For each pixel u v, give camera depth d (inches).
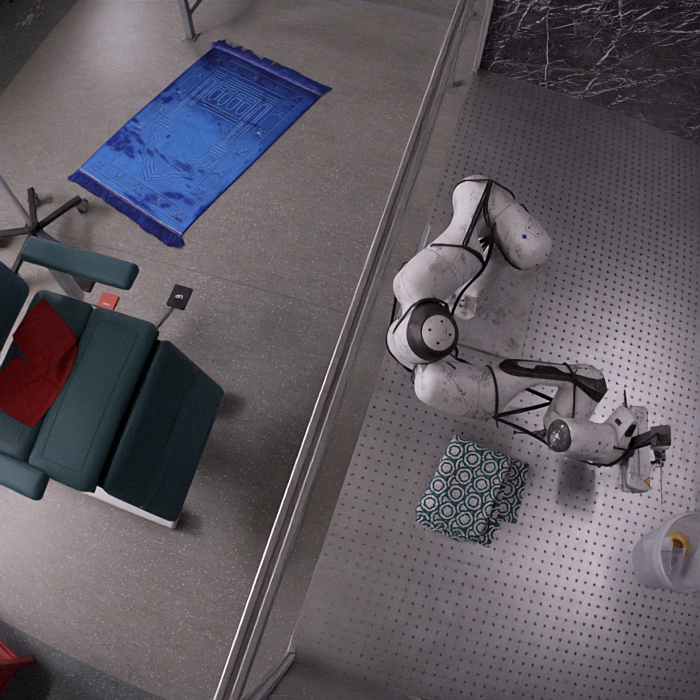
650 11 60.13
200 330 98.02
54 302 75.16
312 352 96.78
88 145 111.84
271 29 122.94
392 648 54.36
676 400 62.79
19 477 58.64
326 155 110.08
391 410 62.48
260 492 89.24
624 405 54.68
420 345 47.85
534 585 56.29
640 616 54.85
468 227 51.51
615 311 66.46
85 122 114.09
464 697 52.55
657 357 64.55
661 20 60.58
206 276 101.37
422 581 56.61
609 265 68.53
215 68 118.33
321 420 22.87
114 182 108.14
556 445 50.80
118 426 70.67
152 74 118.46
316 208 105.97
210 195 106.73
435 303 49.08
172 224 104.67
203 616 82.80
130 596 83.51
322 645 54.46
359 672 53.55
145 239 103.96
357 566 57.13
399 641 54.60
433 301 50.19
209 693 78.80
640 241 69.80
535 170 73.11
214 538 86.81
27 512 87.40
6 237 104.67
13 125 114.73
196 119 113.19
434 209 70.81
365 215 105.50
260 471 90.32
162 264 102.21
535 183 72.40
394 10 116.44
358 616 55.46
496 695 52.53
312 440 22.49
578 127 76.19
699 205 72.10
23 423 69.42
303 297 100.03
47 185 108.62
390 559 57.36
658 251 69.38
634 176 73.32
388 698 47.13
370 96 115.44
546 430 54.79
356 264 102.14
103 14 127.04
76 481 67.44
